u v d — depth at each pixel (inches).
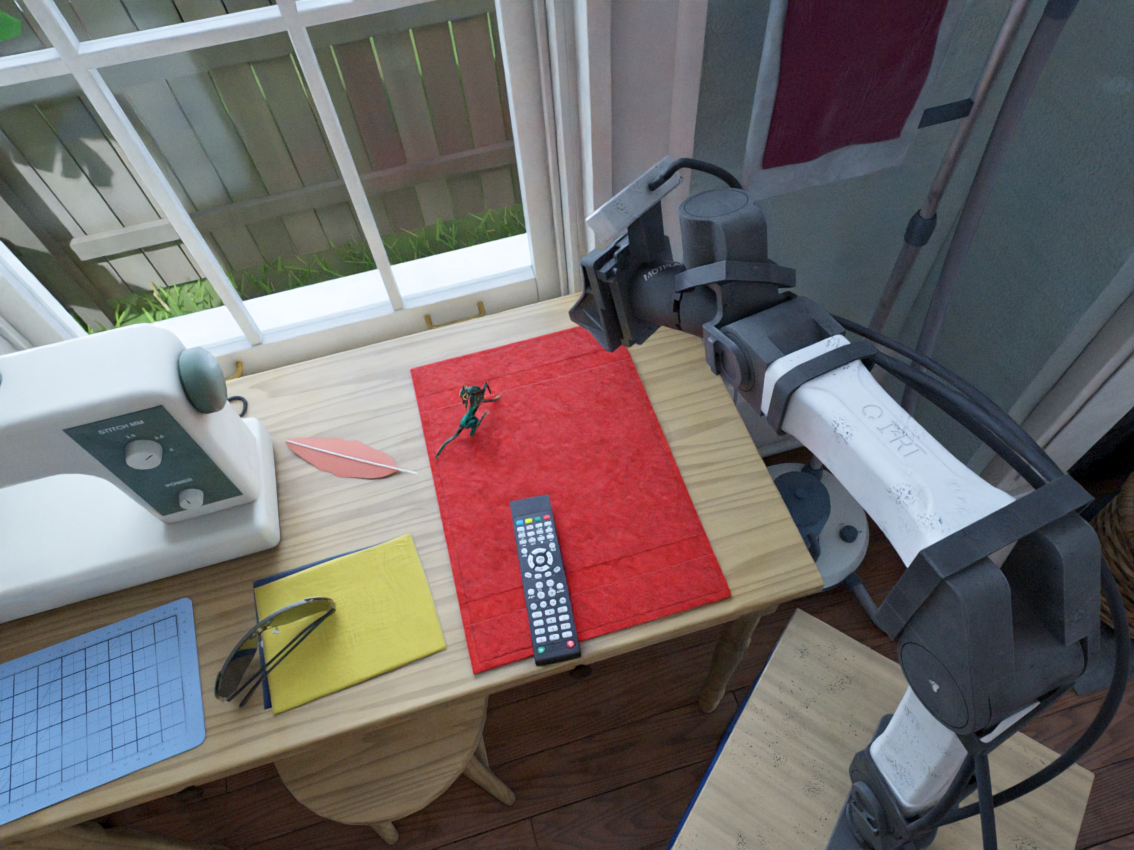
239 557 36.19
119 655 33.84
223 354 46.76
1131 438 62.14
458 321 48.25
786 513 35.72
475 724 41.95
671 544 35.03
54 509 35.27
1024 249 46.73
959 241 39.42
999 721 17.72
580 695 60.06
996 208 48.10
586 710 59.42
